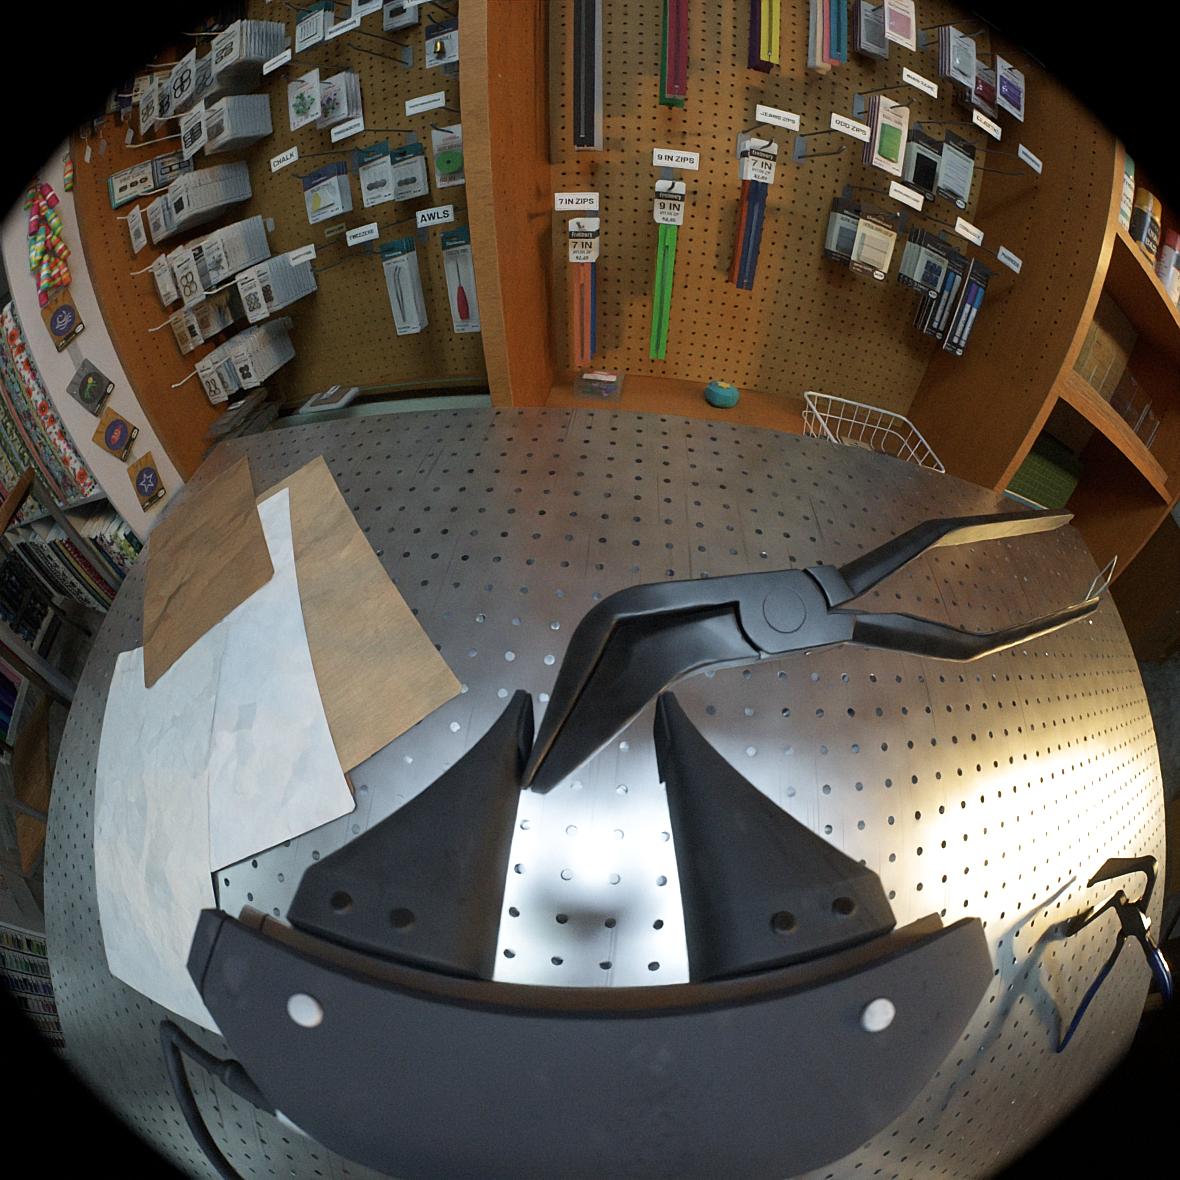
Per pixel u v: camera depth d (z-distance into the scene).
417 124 0.347
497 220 0.336
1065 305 0.204
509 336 0.477
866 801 0.210
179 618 0.274
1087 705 0.219
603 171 0.463
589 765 0.231
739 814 0.074
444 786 0.081
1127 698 0.209
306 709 0.238
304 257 0.415
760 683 0.259
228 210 0.376
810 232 0.493
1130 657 0.241
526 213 0.419
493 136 0.242
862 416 0.805
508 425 0.415
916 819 0.198
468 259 0.513
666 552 0.318
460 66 0.145
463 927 0.053
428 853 0.064
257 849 0.180
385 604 0.288
